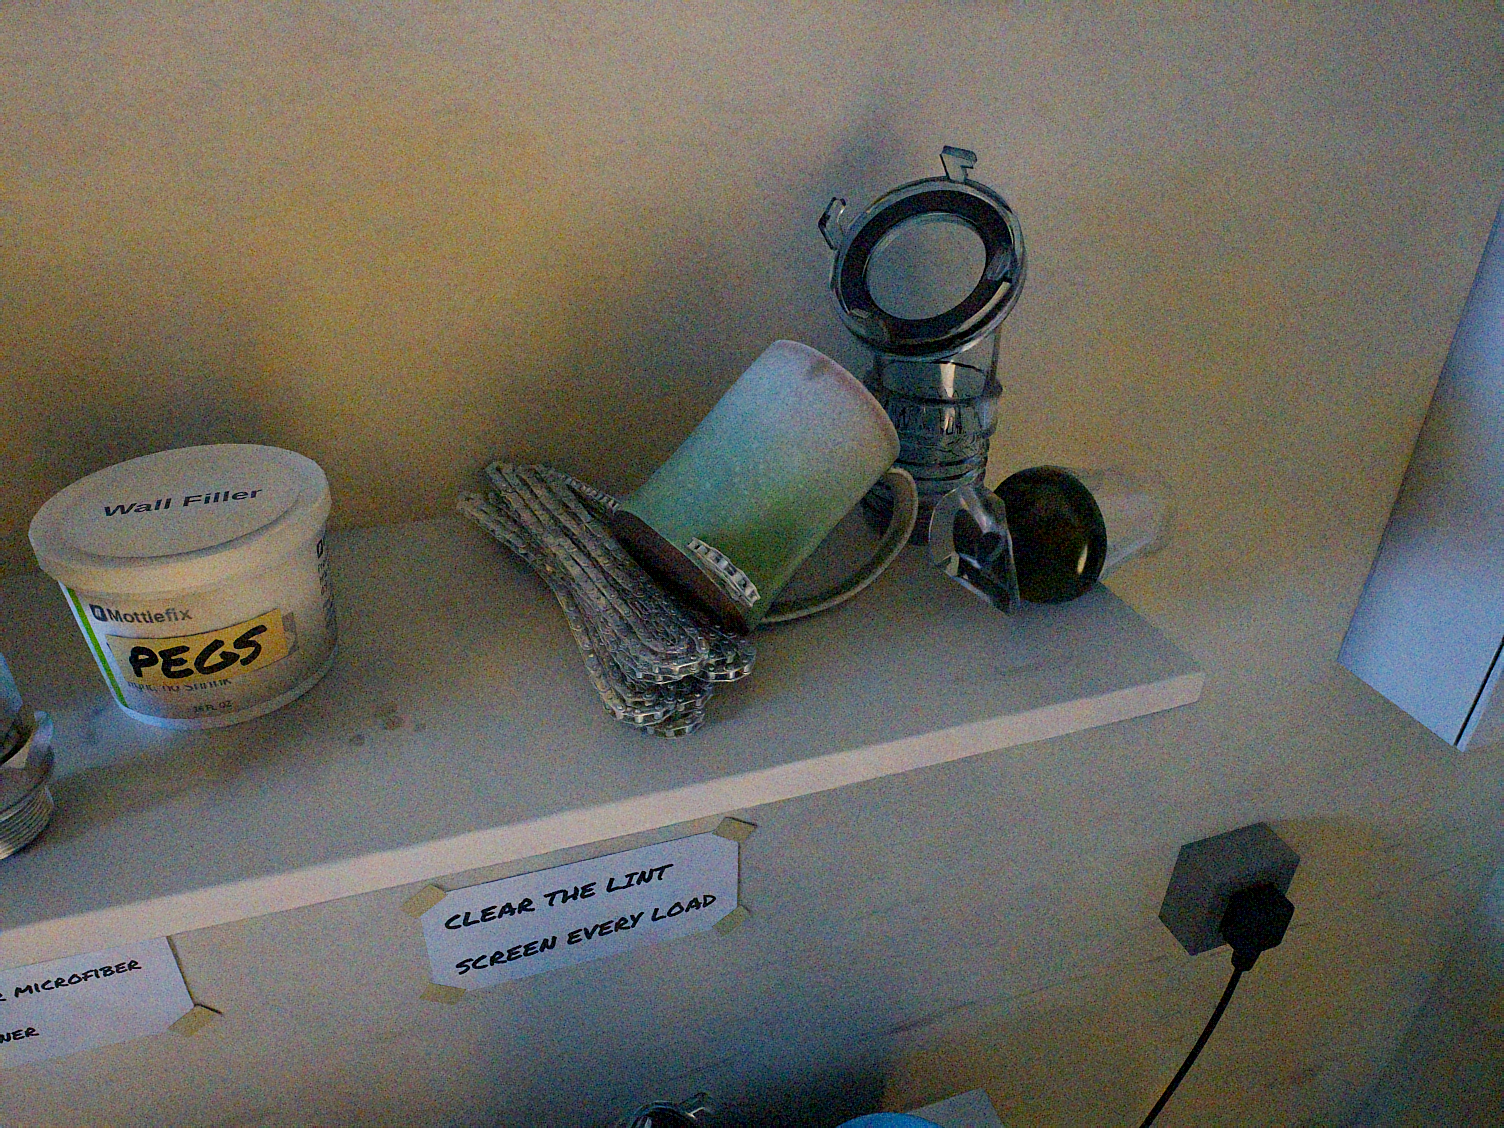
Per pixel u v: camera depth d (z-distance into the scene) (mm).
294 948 721
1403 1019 1467
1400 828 1175
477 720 444
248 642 419
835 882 880
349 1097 813
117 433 519
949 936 975
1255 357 749
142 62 448
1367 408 815
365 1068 803
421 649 487
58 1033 687
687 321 592
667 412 616
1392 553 892
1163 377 729
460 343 556
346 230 510
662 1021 895
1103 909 1042
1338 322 759
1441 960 1409
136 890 358
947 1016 1043
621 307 576
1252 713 963
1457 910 1345
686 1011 899
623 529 465
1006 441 710
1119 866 1013
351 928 729
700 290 586
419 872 388
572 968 824
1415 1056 1488
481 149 512
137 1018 703
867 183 588
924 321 501
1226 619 883
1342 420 812
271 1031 752
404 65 483
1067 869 986
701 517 452
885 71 560
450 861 390
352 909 721
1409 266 756
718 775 418
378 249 519
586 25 500
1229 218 682
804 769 428
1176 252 681
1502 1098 1358
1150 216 660
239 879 365
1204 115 637
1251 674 933
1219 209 675
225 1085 763
